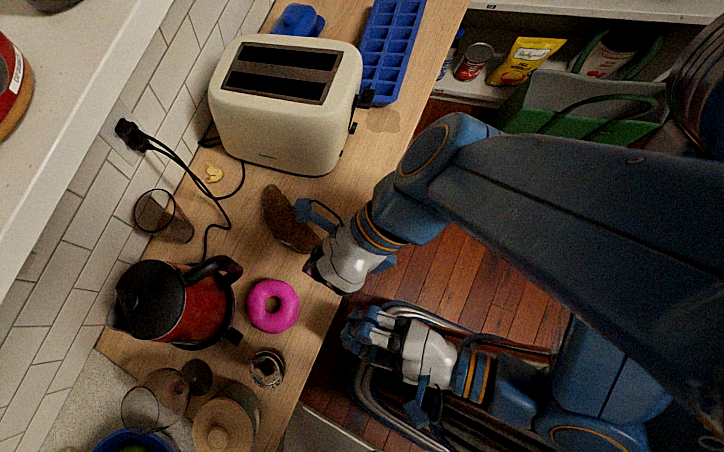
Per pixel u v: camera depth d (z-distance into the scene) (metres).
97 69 0.161
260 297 0.546
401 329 0.376
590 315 0.099
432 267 1.288
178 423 0.566
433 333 0.349
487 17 1.354
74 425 0.627
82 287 0.552
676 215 0.089
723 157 0.145
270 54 0.510
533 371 0.316
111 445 0.555
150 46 0.471
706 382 0.072
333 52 0.460
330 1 0.716
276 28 0.667
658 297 0.085
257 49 0.512
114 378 0.628
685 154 0.161
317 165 0.559
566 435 0.273
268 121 0.488
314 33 0.697
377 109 0.611
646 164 0.102
